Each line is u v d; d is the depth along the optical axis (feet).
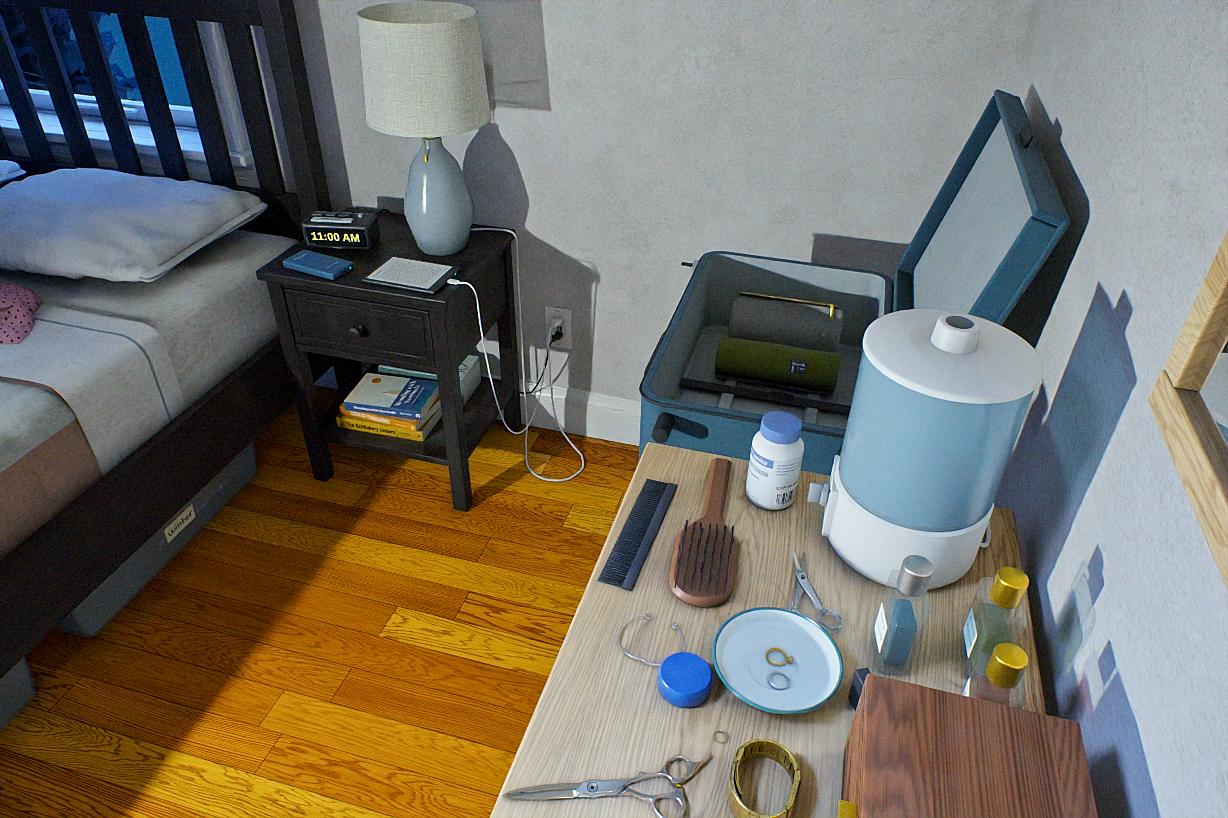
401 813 4.633
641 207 6.181
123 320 5.443
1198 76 2.303
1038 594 2.881
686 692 2.350
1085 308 2.925
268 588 5.949
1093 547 2.456
